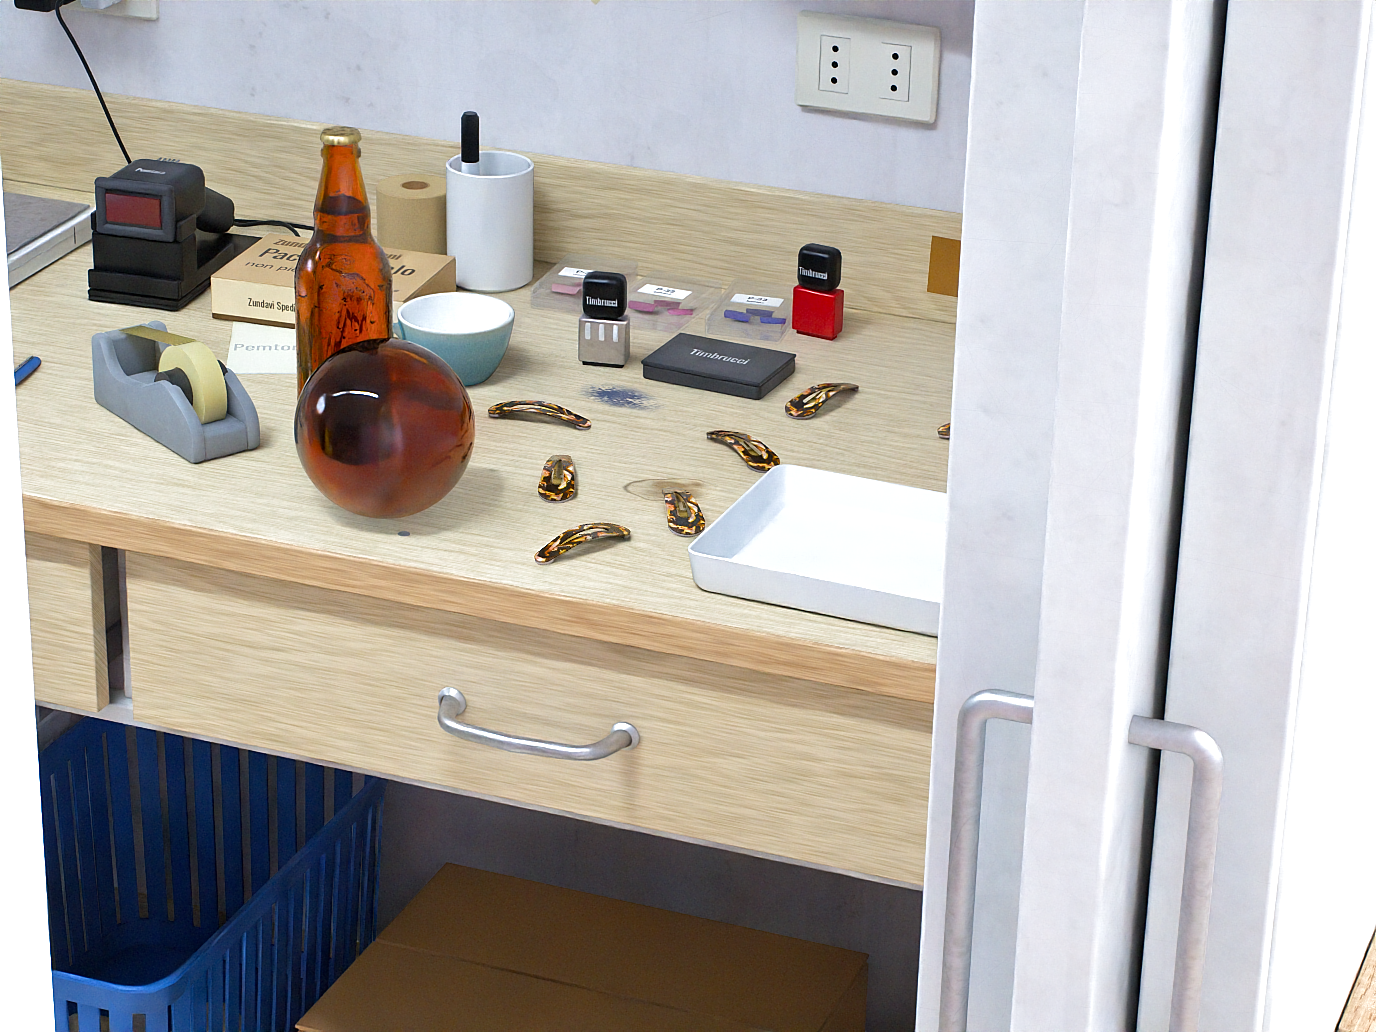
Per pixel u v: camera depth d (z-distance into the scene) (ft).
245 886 10.612
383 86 9.363
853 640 7.162
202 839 10.172
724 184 9.034
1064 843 5.215
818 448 8.132
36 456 7.982
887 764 7.233
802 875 9.829
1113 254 4.824
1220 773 5.195
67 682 7.976
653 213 9.136
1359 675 6.140
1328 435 5.103
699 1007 8.781
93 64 9.683
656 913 9.215
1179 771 5.363
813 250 8.724
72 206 9.382
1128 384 4.890
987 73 5.044
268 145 9.501
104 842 10.156
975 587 5.374
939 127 8.803
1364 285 5.135
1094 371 4.902
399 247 9.168
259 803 10.050
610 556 7.530
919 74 8.738
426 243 9.164
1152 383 4.940
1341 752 6.085
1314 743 5.456
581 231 9.238
